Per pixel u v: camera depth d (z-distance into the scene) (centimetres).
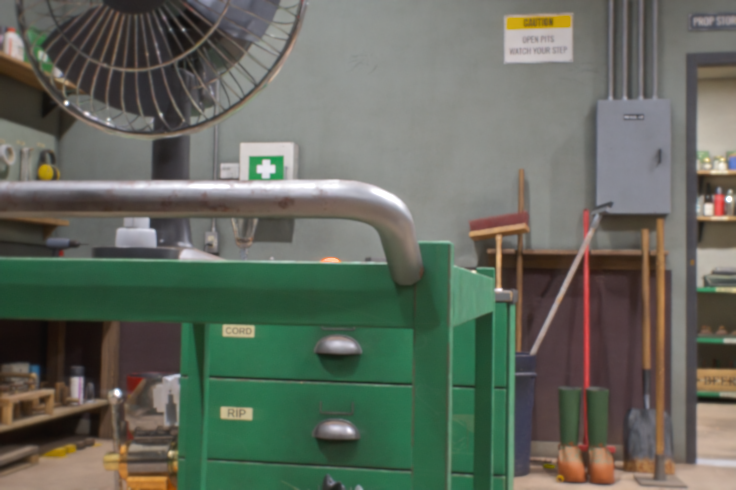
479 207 478.7
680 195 460.3
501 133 478.6
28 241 491.5
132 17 77.1
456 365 185.5
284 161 487.3
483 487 121.9
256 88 74.7
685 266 458.1
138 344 509.5
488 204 477.9
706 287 737.5
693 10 463.8
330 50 498.2
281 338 192.6
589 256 465.1
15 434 482.4
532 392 419.8
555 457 464.4
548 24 476.7
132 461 297.7
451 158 482.8
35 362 501.8
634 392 459.1
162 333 507.2
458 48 485.1
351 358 189.5
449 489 61.3
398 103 489.6
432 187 483.9
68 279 65.8
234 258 502.1
